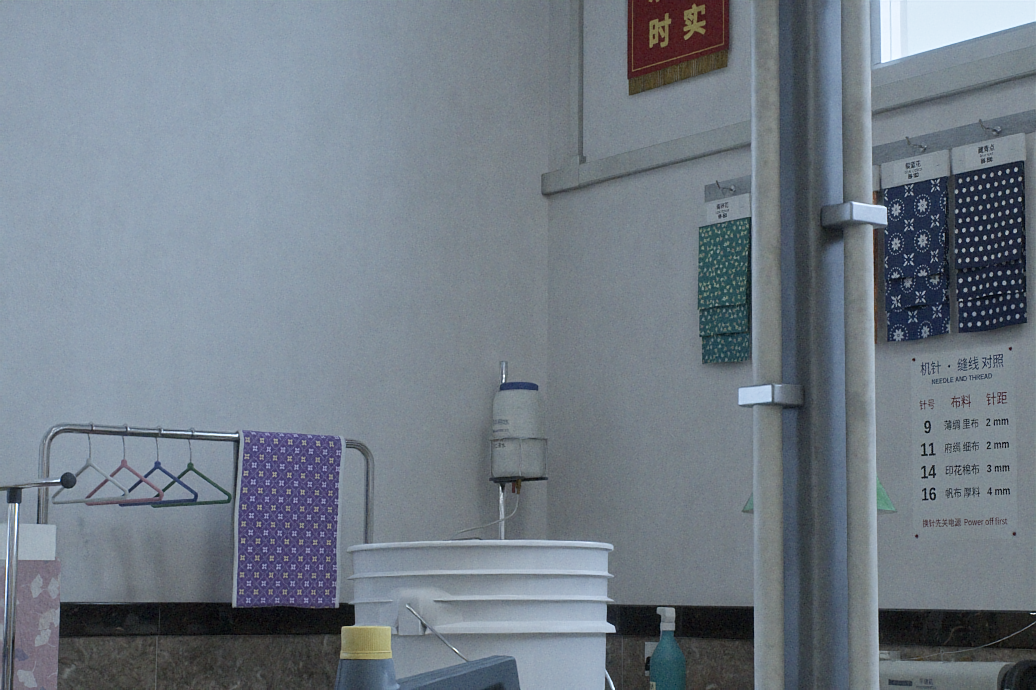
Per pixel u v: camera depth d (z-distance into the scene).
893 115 4.789
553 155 5.851
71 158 4.995
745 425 5.118
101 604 4.904
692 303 5.316
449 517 5.556
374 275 5.484
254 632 5.140
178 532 5.074
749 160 5.180
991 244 4.475
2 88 4.906
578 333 5.695
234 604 4.832
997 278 4.454
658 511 5.363
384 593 2.235
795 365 1.372
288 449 4.956
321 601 4.975
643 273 5.486
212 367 5.171
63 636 4.850
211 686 5.067
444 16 5.699
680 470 5.304
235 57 5.292
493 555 2.196
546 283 5.826
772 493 1.348
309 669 5.235
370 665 1.829
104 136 5.053
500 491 5.534
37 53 4.967
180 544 5.074
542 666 2.201
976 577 4.484
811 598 1.343
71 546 4.904
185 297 5.144
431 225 5.609
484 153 5.738
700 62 5.362
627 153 5.536
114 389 5.007
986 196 4.499
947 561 4.554
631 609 5.374
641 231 5.506
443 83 5.676
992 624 4.400
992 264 4.467
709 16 5.328
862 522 1.337
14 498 2.761
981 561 4.476
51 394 4.909
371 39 5.547
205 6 5.254
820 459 1.354
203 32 5.243
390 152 5.551
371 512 5.090
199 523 5.110
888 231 4.725
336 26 5.484
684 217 5.367
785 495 1.370
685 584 5.255
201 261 5.180
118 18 5.104
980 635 4.425
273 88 5.351
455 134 5.684
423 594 2.194
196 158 5.198
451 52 5.702
